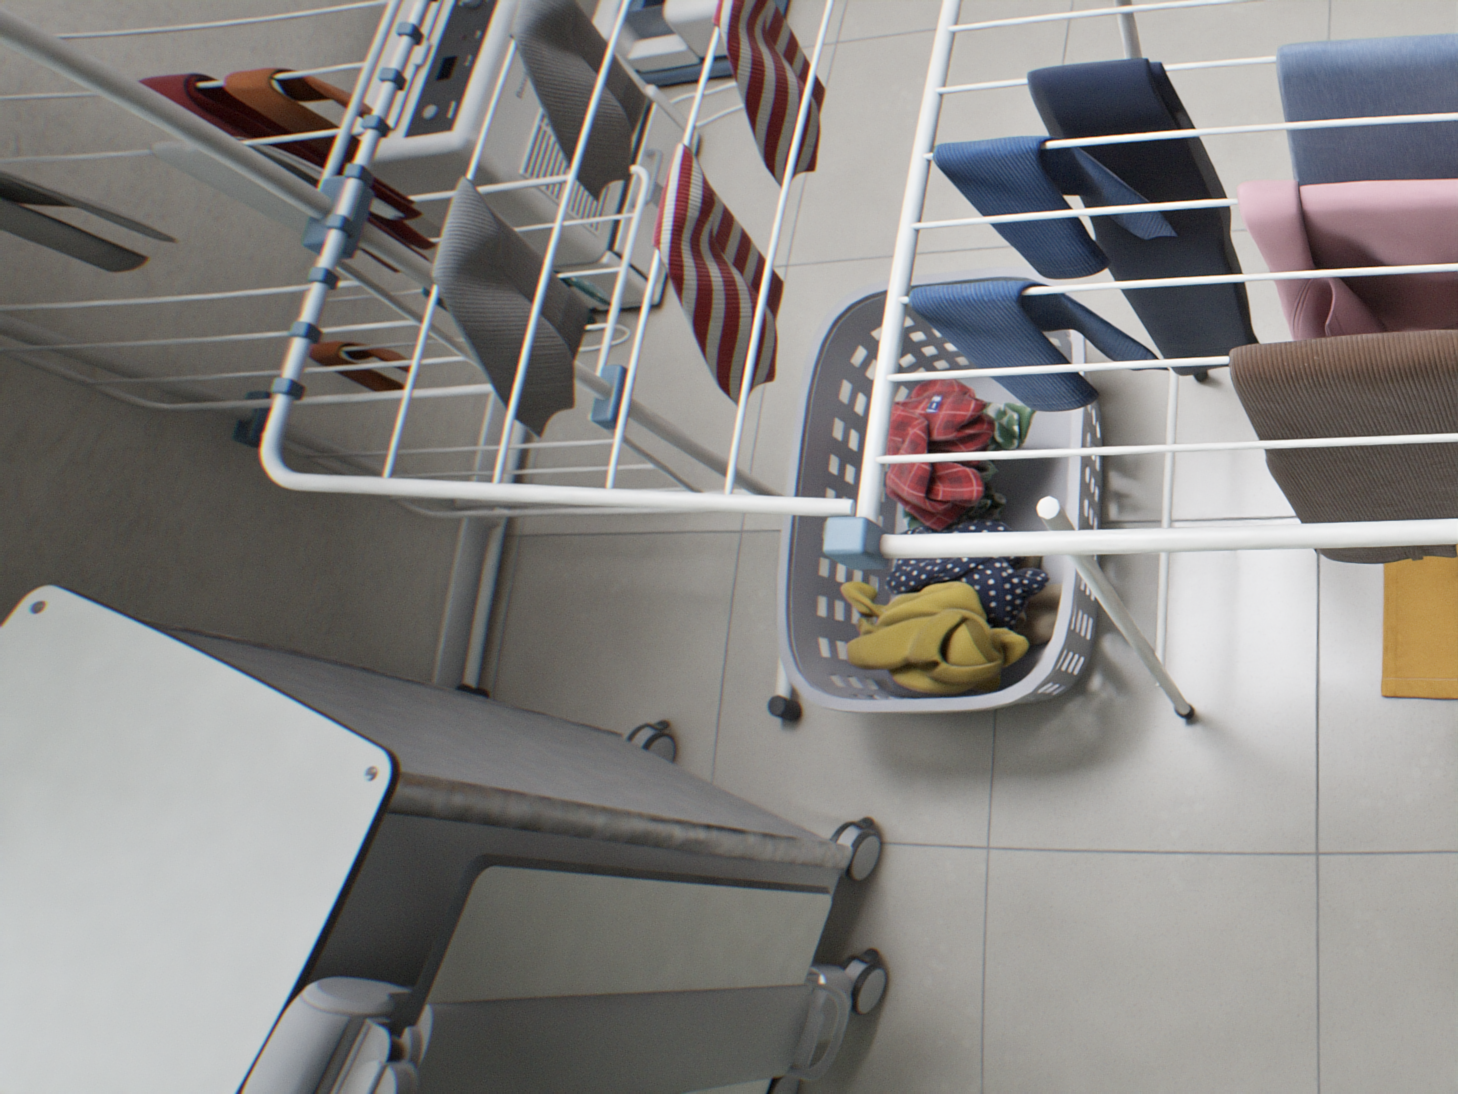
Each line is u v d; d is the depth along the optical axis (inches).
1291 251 35.46
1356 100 37.35
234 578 53.54
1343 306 36.85
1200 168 41.07
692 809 51.53
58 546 46.24
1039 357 36.93
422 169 59.30
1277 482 40.48
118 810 31.73
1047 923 62.40
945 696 66.62
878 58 82.00
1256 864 62.92
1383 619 66.59
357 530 61.16
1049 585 67.62
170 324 50.90
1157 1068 59.66
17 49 27.89
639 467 56.94
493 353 33.47
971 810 64.59
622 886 38.47
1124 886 62.87
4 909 30.91
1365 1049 59.51
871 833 62.67
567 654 68.85
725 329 35.60
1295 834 63.33
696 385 74.39
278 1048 28.39
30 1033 29.64
